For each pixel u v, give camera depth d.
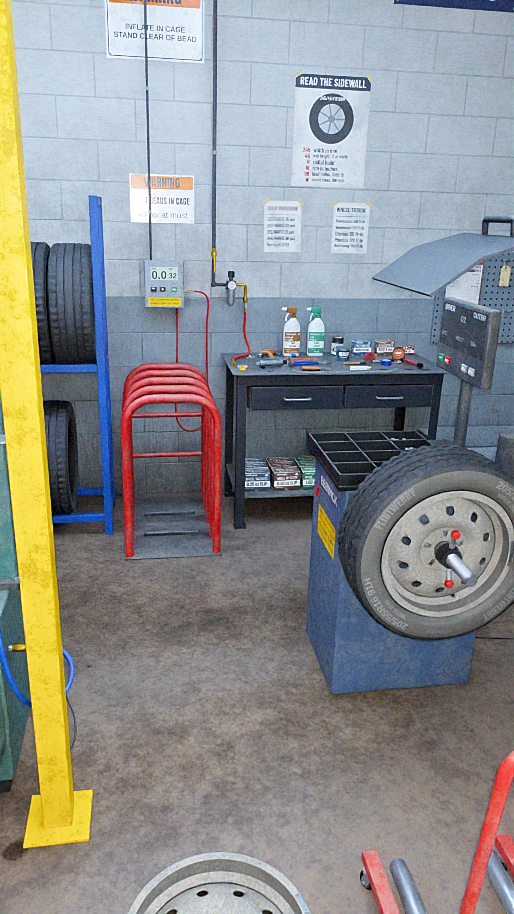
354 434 2.737
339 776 2.226
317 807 2.108
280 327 4.158
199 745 2.339
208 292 4.024
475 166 4.017
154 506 4.181
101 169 3.721
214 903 1.640
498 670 2.768
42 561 1.719
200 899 1.647
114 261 3.888
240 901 1.646
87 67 3.552
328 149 3.862
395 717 2.494
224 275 4.006
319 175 3.901
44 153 3.653
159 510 4.127
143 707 2.510
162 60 3.589
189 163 3.777
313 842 1.991
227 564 3.537
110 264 3.890
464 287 4.205
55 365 3.474
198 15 3.546
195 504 4.225
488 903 1.827
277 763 2.272
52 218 3.764
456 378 4.445
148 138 3.645
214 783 2.186
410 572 2.201
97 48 3.530
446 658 2.623
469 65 3.829
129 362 4.090
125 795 2.132
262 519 4.064
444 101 3.872
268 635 2.955
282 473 3.927
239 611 3.126
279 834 2.013
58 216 3.766
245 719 2.464
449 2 3.704
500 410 4.570
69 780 1.975
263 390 3.667
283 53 3.668
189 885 1.705
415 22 3.715
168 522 3.973
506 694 2.630
